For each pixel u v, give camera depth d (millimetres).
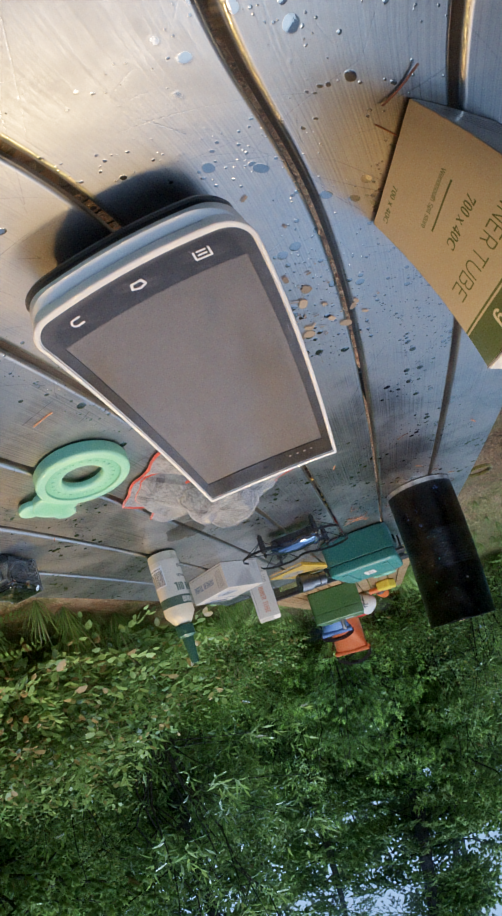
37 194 64
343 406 283
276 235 111
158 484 326
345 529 693
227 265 91
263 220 101
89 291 90
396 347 209
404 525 537
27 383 174
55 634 2756
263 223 103
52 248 95
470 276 80
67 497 298
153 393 148
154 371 136
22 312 125
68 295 92
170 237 78
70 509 319
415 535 525
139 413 158
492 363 102
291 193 83
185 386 148
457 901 9720
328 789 10907
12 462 246
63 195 69
